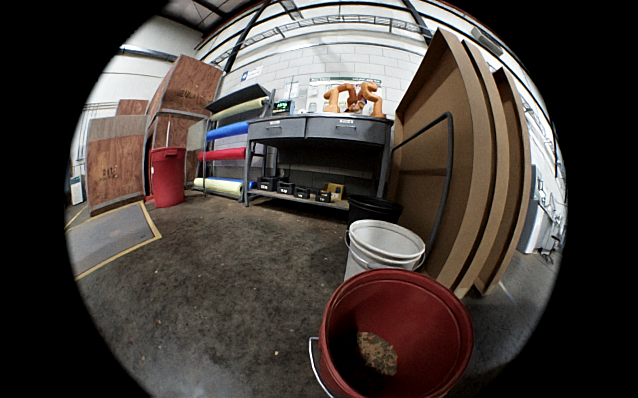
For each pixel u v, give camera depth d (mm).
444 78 304
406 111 1053
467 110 241
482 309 190
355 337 287
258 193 1302
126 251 249
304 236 934
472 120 183
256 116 1769
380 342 259
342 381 63
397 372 138
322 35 1092
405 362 150
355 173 1579
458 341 67
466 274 281
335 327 249
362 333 302
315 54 1261
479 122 170
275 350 236
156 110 853
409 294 246
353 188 1628
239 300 379
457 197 396
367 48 1026
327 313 167
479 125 174
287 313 373
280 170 1854
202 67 1124
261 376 145
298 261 665
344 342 272
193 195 1591
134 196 840
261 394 90
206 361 122
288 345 259
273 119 1078
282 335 289
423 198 740
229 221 992
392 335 252
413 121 903
